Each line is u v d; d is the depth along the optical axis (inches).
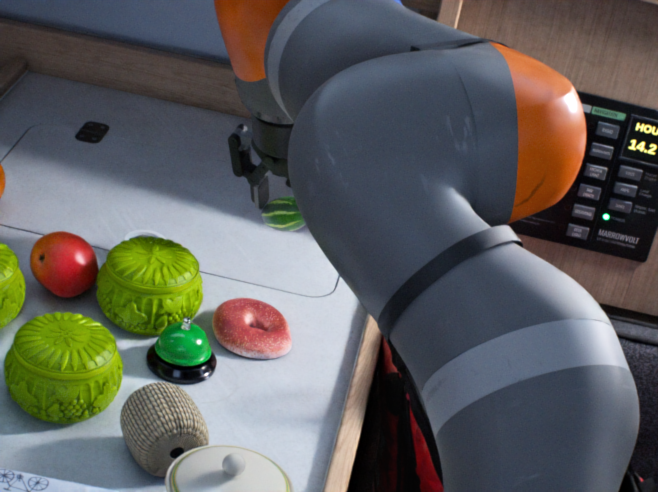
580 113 38.04
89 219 64.91
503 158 36.28
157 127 74.48
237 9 49.31
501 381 32.49
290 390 55.94
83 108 75.02
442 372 33.70
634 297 66.60
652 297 66.43
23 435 50.55
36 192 66.26
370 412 69.65
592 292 66.85
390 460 61.06
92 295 59.42
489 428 32.20
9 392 51.90
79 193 66.88
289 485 47.28
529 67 37.86
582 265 66.20
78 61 77.35
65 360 50.28
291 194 70.41
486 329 33.11
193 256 58.45
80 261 57.49
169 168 70.65
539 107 36.70
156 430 48.31
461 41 39.81
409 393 53.60
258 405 54.71
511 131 36.26
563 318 33.14
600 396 32.28
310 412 54.89
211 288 61.54
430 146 35.46
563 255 66.10
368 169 35.12
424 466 52.77
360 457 71.00
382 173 35.02
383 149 35.28
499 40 61.22
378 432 69.78
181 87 77.13
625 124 62.05
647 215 64.16
